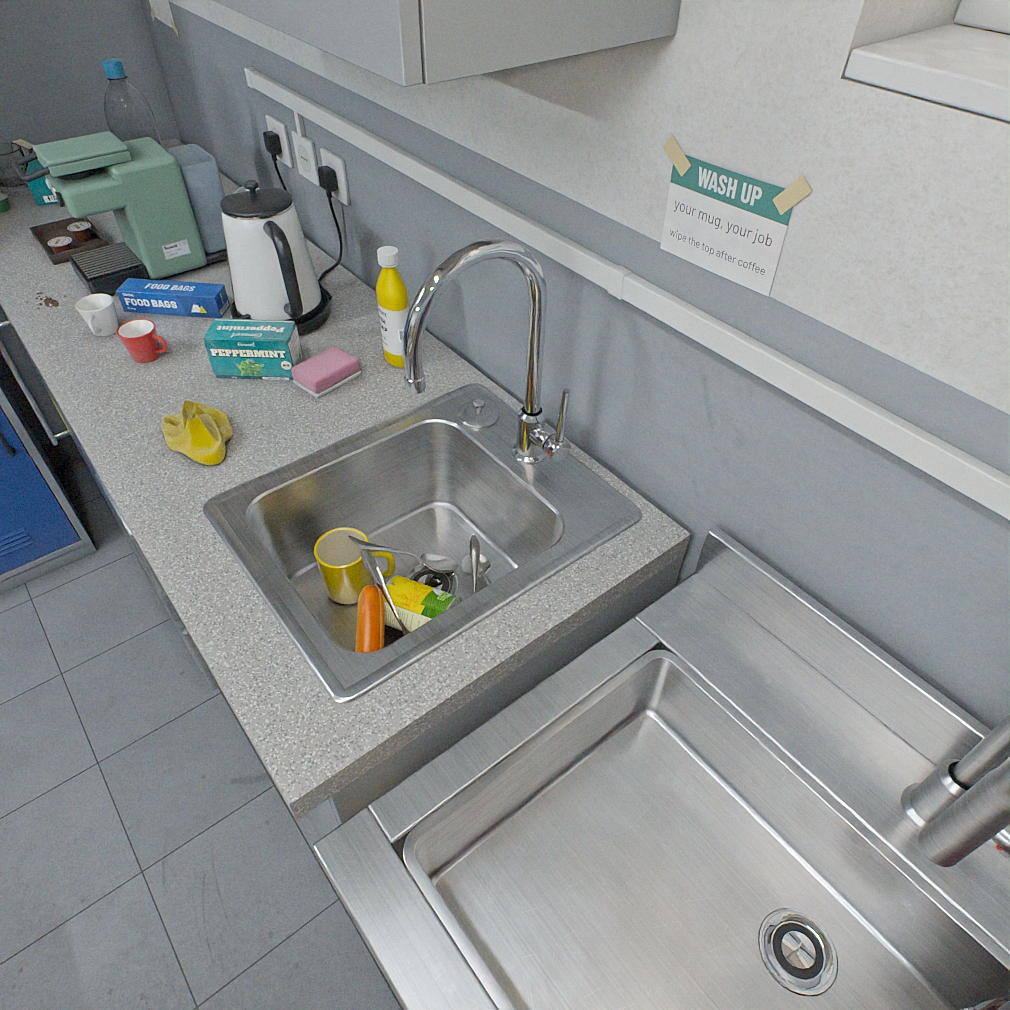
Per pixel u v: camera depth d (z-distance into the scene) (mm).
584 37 626
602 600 914
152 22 1810
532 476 1049
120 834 1549
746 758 841
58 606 1971
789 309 724
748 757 837
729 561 913
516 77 885
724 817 867
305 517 1086
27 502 1885
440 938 664
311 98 1324
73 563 2079
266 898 1465
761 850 841
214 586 900
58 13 1723
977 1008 505
